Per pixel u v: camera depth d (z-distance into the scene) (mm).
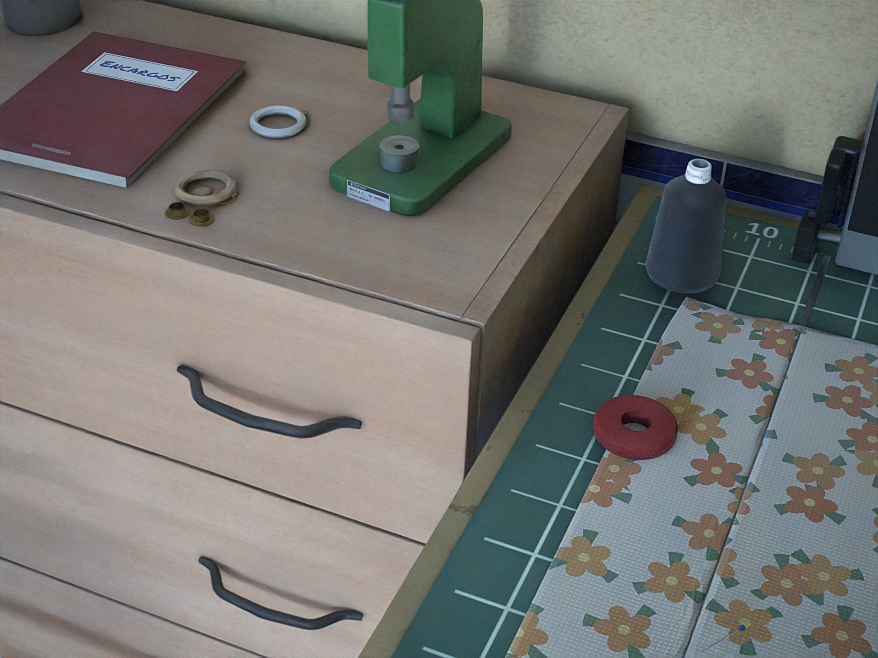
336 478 1109
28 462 1268
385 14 1023
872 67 1161
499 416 1094
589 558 900
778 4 1163
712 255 1108
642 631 853
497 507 937
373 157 1128
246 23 1354
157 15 1363
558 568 893
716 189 1089
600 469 967
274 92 1244
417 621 856
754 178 1248
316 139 1180
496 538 914
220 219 1079
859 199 1105
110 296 1095
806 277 1160
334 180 1109
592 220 1220
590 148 1181
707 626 858
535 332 1132
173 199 1100
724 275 1159
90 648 1409
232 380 1093
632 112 1276
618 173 1270
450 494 1066
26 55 1289
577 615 862
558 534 918
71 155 1125
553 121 1216
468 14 1103
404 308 998
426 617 859
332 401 1061
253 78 1264
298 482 1131
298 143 1174
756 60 1199
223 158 1152
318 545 1166
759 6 1171
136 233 1065
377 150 1137
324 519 1144
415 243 1060
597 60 1260
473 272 1032
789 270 1168
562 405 1022
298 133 1188
